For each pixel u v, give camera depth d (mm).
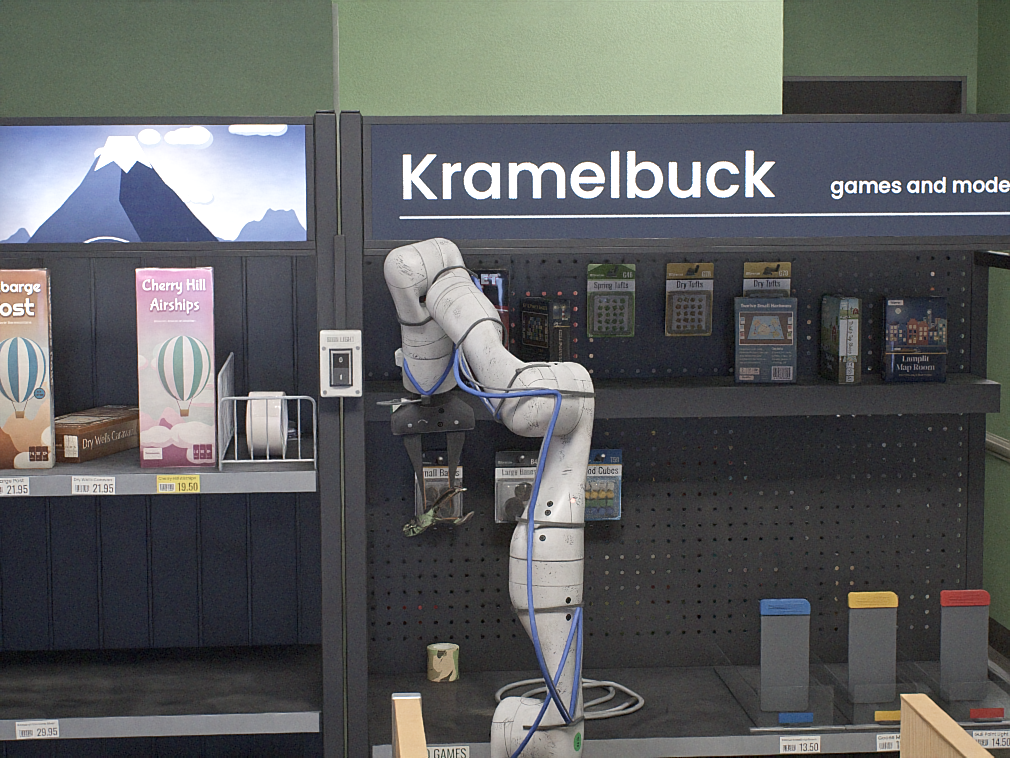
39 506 3249
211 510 3270
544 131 2841
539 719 2496
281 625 3297
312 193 2821
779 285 3266
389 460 3284
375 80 5897
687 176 2862
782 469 3334
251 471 2858
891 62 7646
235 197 2818
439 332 2777
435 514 2928
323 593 2876
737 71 5973
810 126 2868
